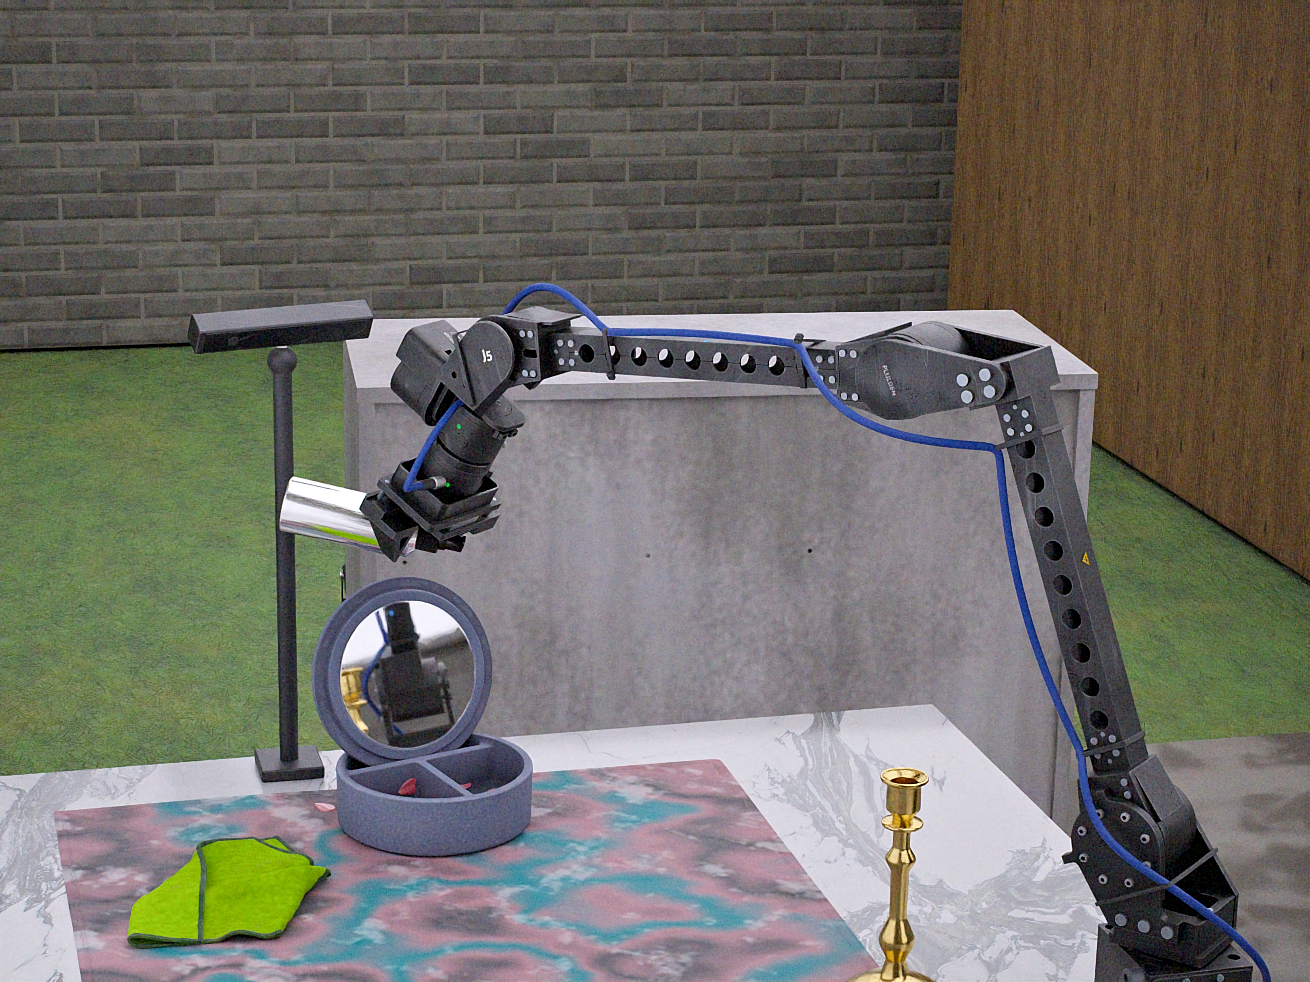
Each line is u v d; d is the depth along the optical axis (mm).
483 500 2437
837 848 2471
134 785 2581
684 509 3280
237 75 7908
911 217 8538
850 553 3330
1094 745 2087
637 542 3282
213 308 8075
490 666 2573
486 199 8189
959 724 3417
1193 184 6523
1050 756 3450
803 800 2579
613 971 2219
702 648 3333
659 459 3258
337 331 2522
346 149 8044
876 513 3322
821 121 8380
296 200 8049
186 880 2334
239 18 7865
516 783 2455
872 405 2106
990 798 2593
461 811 2419
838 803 2573
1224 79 6336
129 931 2248
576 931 2291
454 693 2549
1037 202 7478
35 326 7961
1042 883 2406
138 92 7852
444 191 8150
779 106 8334
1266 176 6155
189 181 7956
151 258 7990
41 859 2412
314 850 2441
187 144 7926
